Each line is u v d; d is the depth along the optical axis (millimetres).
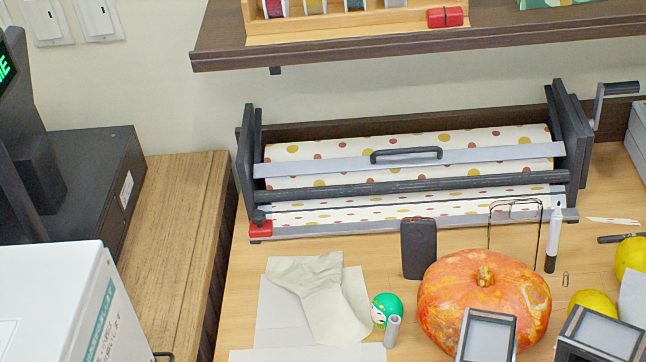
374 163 1190
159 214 1235
